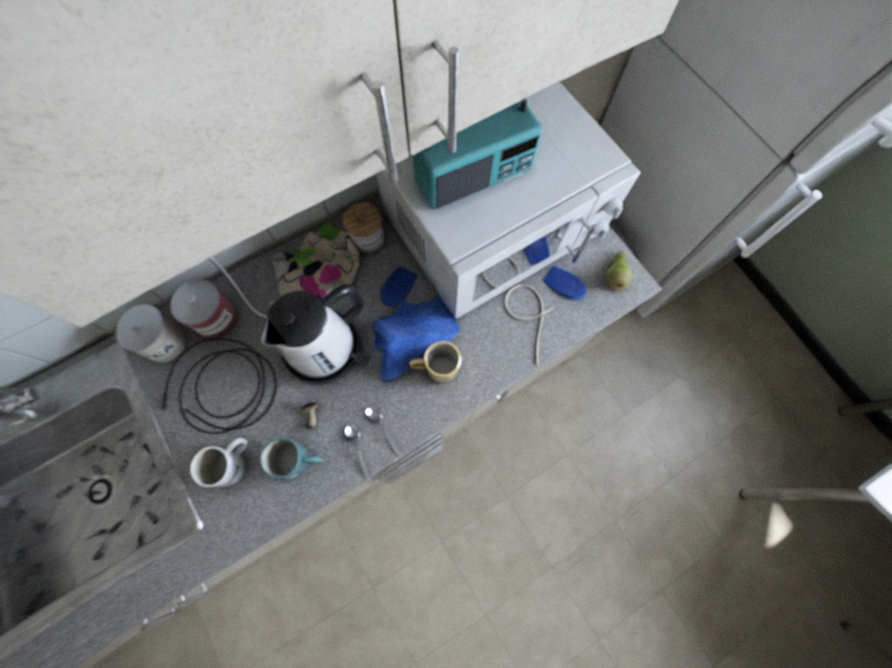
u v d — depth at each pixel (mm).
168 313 1197
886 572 1857
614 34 741
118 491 1213
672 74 1337
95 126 416
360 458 1080
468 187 961
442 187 918
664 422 2032
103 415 1211
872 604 1821
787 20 1008
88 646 961
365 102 579
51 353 1120
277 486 1068
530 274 1229
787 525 1899
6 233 455
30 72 363
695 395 2073
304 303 975
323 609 1779
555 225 1018
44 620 974
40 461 1217
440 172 878
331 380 1129
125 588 991
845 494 1406
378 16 489
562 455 1980
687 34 1225
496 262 1004
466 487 1933
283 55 466
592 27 697
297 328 956
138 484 1220
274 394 1132
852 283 1811
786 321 2184
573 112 1088
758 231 1744
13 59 355
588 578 1830
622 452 1988
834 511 1920
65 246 502
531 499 1922
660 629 1771
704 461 1981
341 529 1874
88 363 1148
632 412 2044
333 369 1108
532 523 1893
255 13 415
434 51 572
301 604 1782
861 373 1976
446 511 1902
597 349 2133
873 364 1908
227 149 523
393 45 531
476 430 2007
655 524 1898
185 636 1736
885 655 1672
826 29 964
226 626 1750
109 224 513
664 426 2027
